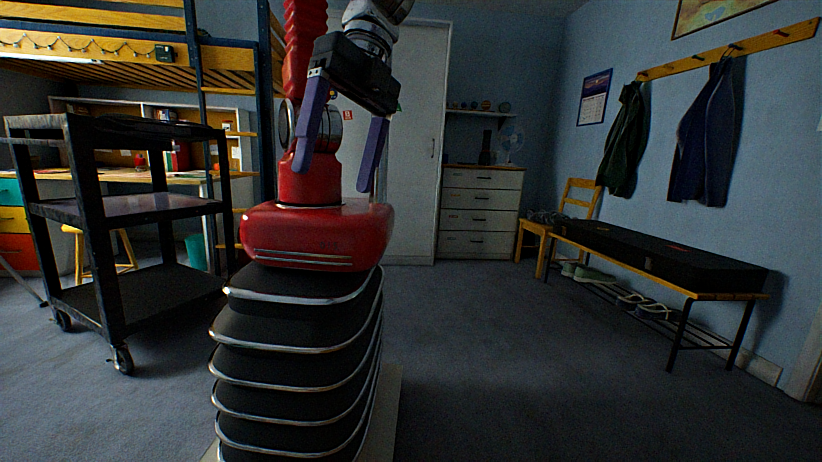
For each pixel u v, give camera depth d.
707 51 1.624
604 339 1.630
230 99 2.733
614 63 2.264
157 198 1.610
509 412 1.125
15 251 1.932
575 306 1.996
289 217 0.598
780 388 1.318
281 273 0.646
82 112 2.508
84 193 1.050
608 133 2.098
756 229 1.414
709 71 1.518
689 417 1.142
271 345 0.562
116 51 1.739
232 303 0.611
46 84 2.422
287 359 0.583
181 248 2.754
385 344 1.495
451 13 2.747
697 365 1.450
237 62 1.823
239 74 2.122
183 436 0.970
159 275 1.725
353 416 0.671
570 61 2.764
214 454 0.768
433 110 2.352
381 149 0.445
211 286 1.618
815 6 1.244
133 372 1.231
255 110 2.774
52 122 1.052
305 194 0.654
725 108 1.471
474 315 1.816
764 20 1.405
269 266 0.639
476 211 2.721
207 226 2.065
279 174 0.673
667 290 1.822
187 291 1.549
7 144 2.171
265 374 0.580
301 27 0.621
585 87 2.544
